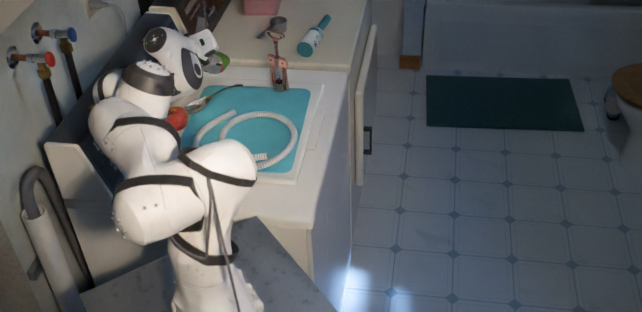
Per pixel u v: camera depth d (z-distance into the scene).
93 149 1.686
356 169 2.609
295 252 1.744
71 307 1.896
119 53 1.960
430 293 2.649
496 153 3.293
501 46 3.746
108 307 1.409
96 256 1.875
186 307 1.285
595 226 2.899
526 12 3.596
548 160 3.241
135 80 1.357
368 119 2.667
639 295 2.611
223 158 1.160
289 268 1.476
